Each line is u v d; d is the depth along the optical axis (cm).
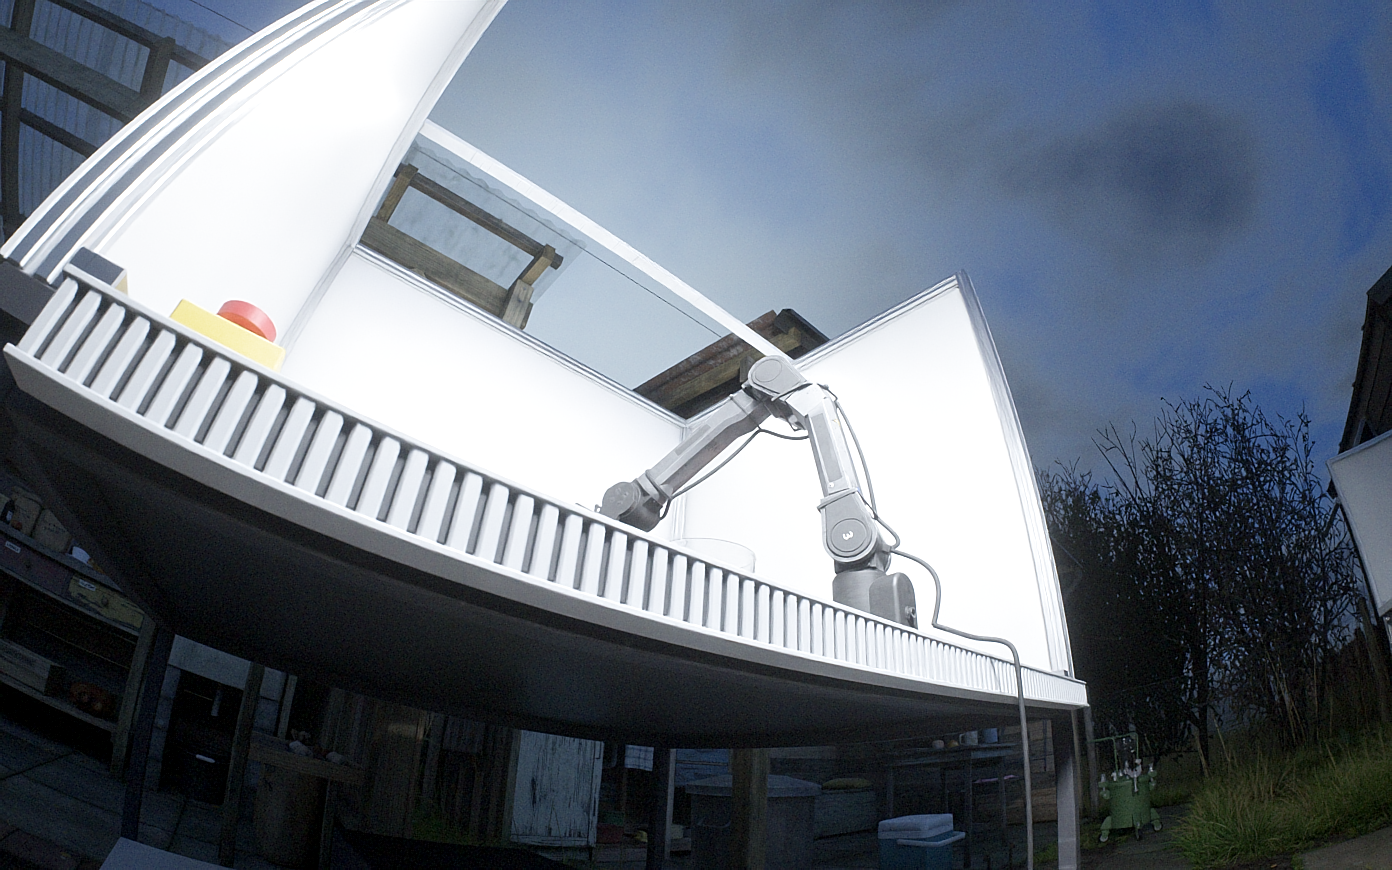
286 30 24.8
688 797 362.0
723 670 33.6
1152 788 225.3
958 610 107.3
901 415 139.5
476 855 58.0
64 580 141.4
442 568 21.9
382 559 22.3
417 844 56.6
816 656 33.5
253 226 47.7
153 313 14.6
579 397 177.6
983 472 116.2
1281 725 308.5
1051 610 91.1
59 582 139.3
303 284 102.7
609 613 25.6
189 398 15.4
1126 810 219.6
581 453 170.0
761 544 156.2
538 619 26.6
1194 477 435.2
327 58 36.8
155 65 109.3
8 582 137.5
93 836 70.9
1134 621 447.6
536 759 269.1
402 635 48.5
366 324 133.6
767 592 32.8
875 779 471.3
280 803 132.2
